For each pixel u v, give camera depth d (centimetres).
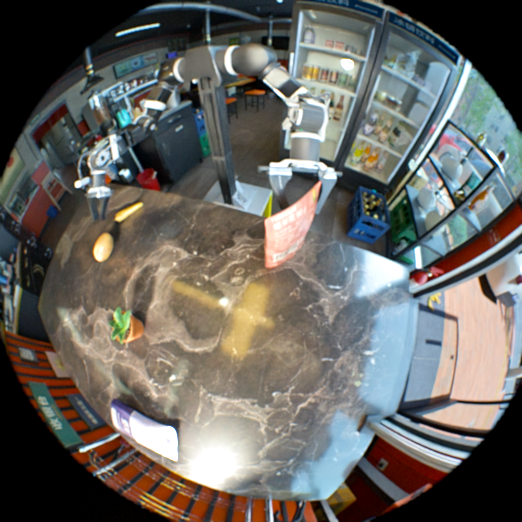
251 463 19.7
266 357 32.9
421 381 82.9
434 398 70.6
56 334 23.9
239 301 37.8
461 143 199.2
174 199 50.2
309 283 40.3
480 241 46.8
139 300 35.9
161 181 146.1
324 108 21.1
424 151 115.2
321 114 21.2
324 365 32.2
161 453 15.5
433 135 91.1
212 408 26.7
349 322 36.5
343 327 36.0
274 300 38.3
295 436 24.2
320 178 29.5
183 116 108.5
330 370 31.7
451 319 105.8
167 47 144.3
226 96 210.0
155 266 40.1
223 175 67.0
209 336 34.0
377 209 134.1
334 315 37.2
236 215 47.8
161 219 46.6
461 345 90.7
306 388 29.9
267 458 20.8
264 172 168.9
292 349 33.8
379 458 39.5
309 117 21.4
